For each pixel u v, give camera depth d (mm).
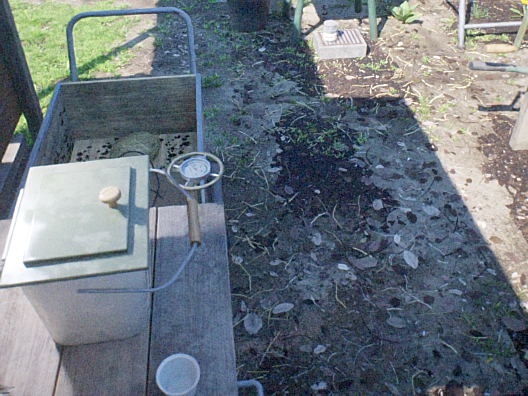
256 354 1682
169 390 810
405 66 3060
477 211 2154
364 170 2353
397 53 3164
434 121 2645
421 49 3221
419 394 1576
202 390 810
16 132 2579
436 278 1902
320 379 1618
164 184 1859
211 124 2645
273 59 3141
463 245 2017
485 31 3369
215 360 848
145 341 876
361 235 2064
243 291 1869
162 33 3422
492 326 1754
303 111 2719
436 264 1949
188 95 2011
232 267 1952
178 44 3309
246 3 3259
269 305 1818
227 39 3359
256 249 2010
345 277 1908
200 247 1030
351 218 2133
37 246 785
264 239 2049
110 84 1952
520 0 3739
